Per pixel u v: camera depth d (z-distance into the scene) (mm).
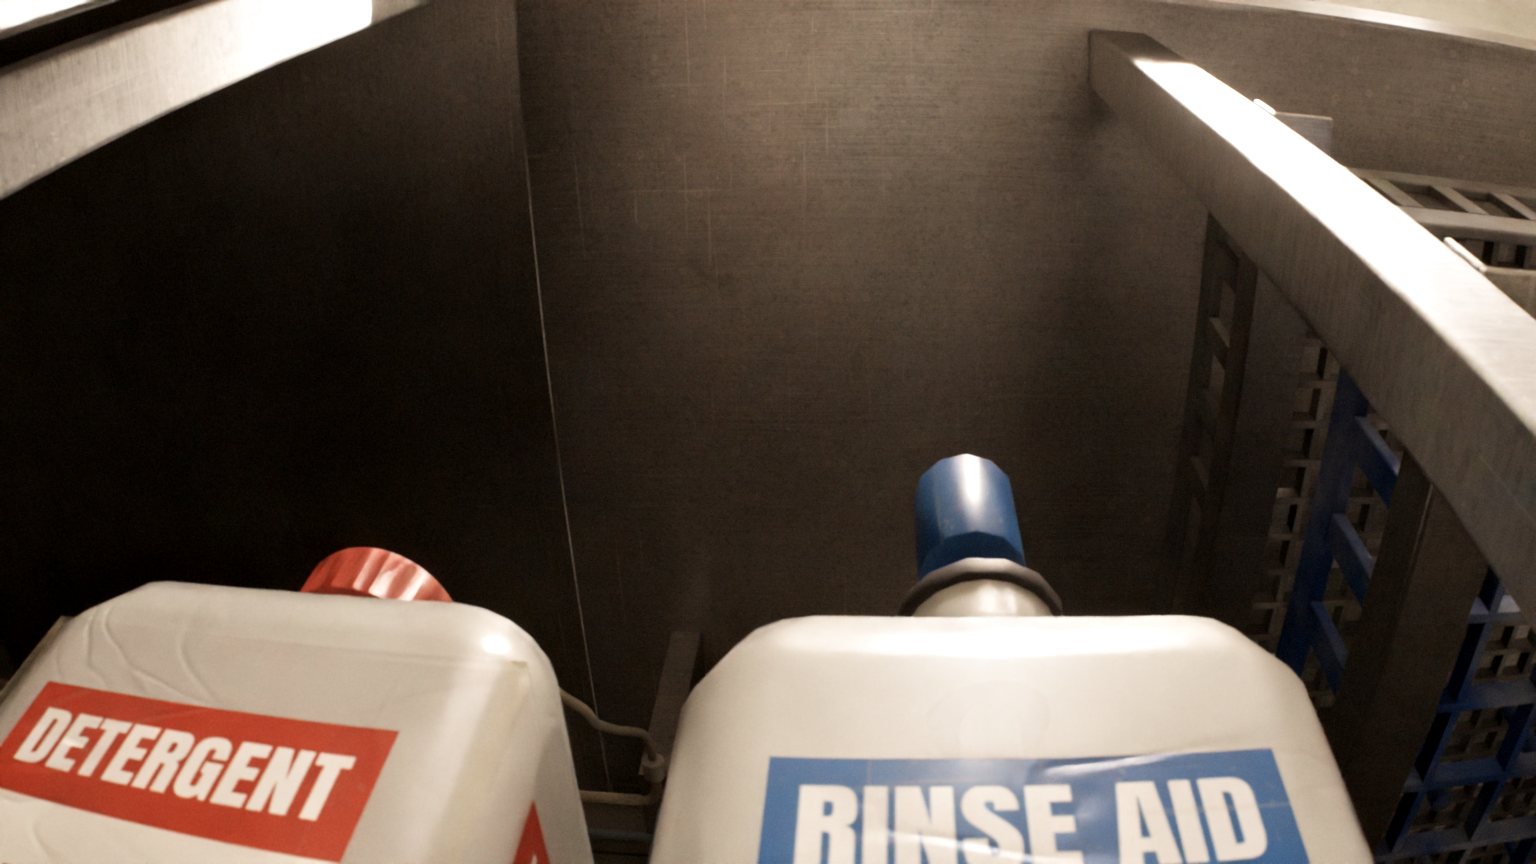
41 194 765
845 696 221
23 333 826
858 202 745
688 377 811
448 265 781
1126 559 861
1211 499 567
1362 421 389
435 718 215
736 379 810
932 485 354
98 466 884
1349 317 303
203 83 391
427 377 823
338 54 711
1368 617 363
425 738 210
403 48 709
